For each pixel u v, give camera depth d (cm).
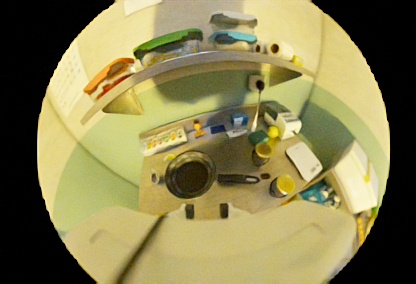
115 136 39.6
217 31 12.7
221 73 35.5
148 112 39.3
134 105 32.1
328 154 49.3
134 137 46.1
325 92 36.0
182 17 11.8
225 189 32.3
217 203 29.5
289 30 14.2
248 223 5.3
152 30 12.6
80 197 17.1
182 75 32.1
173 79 32.2
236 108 50.2
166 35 9.8
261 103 52.0
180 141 47.2
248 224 5.1
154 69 12.6
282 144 41.6
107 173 51.3
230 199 29.9
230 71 35.4
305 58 27.0
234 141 46.0
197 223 5.6
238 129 48.4
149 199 31.1
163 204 30.0
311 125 64.2
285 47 13.1
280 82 34.3
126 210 5.2
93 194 29.7
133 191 79.0
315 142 63.7
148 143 44.7
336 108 31.2
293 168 32.9
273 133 41.0
